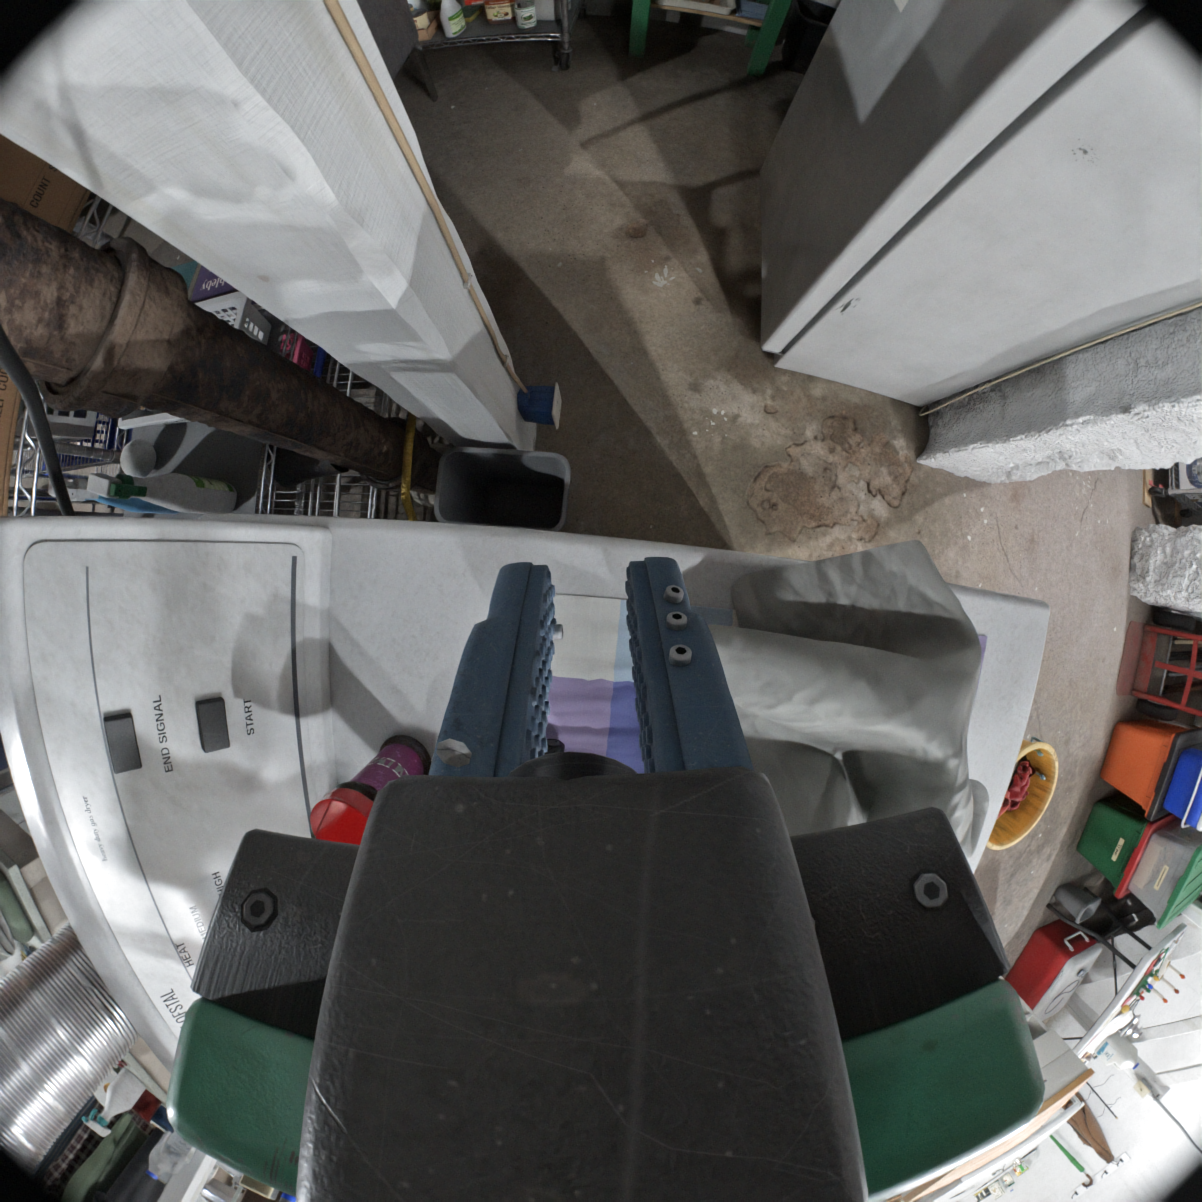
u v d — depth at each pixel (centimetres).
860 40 32.8
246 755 21.6
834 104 48.1
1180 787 90.2
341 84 13.0
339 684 27.6
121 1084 35.3
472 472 99.8
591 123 99.6
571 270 107.6
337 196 18.2
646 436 114.4
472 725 6.0
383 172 21.5
